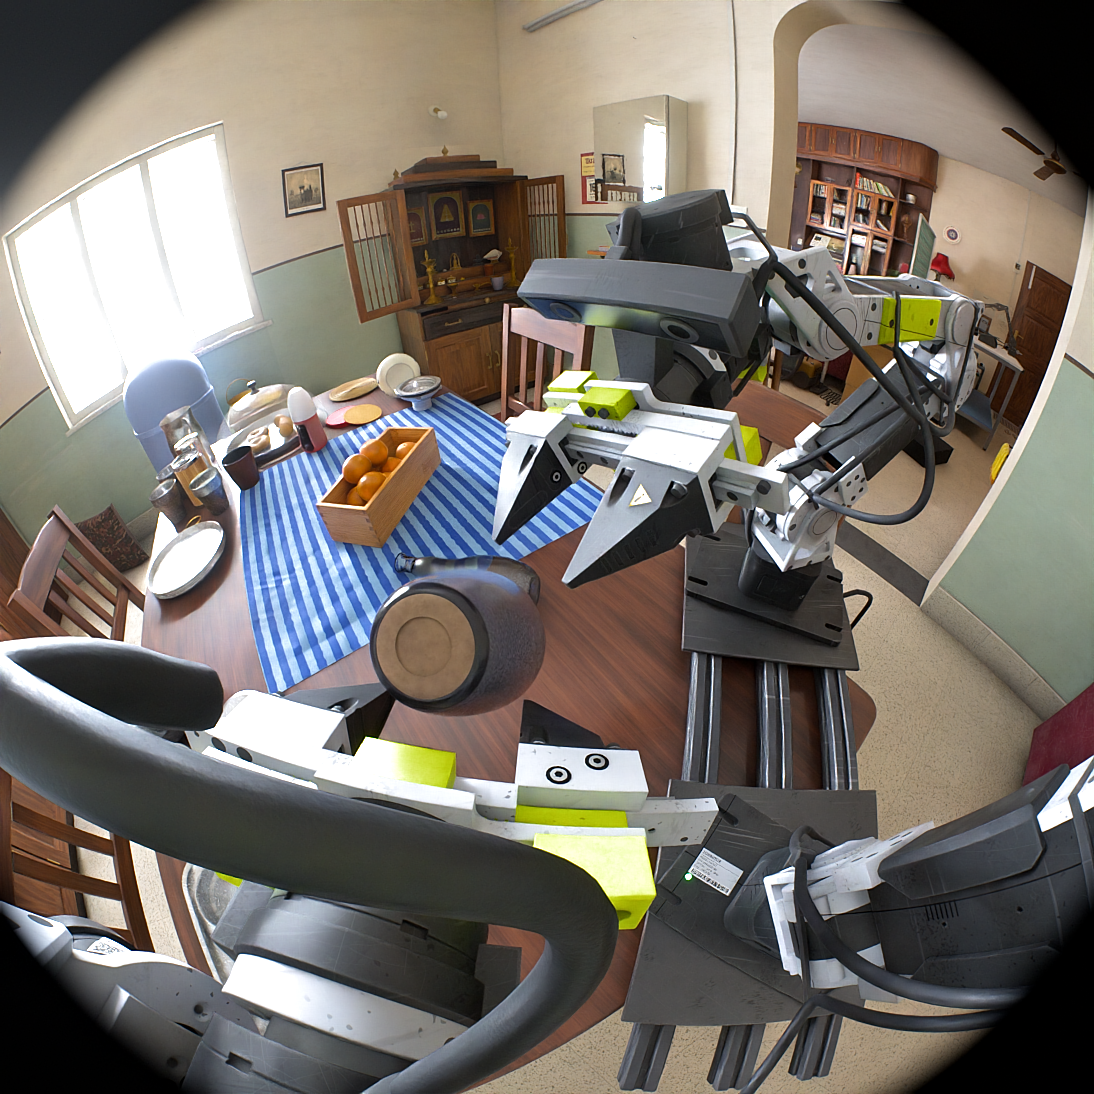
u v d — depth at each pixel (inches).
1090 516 21.86
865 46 30.53
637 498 6.97
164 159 34.42
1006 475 33.99
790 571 16.08
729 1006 6.93
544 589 21.59
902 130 72.53
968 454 90.18
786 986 6.80
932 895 2.83
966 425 106.96
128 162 27.72
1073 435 21.58
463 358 91.98
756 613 17.58
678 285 5.69
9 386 32.04
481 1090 15.79
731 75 30.70
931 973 2.07
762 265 6.86
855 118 83.73
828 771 13.14
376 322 88.65
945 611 47.80
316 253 69.08
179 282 55.39
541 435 9.26
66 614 19.75
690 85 36.57
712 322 5.45
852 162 110.20
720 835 11.14
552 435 9.27
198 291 60.07
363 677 18.08
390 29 37.62
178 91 23.12
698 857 10.70
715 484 6.73
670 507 6.67
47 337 36.26
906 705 41.46
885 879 3.87
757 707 15.97
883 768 36.33
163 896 24.87
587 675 17.97
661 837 4.73
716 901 9.53
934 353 10.40
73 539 24.23
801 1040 5.54
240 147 42.13
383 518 23.93
